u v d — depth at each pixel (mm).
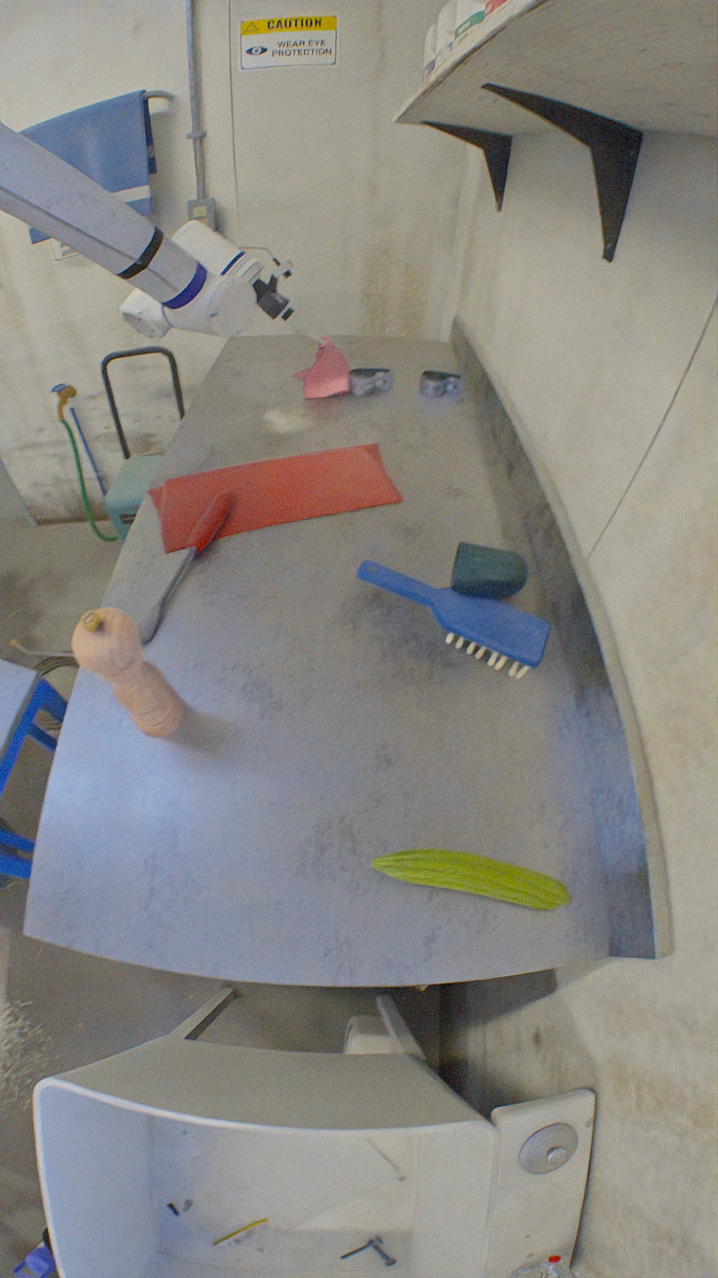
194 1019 681
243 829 405
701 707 302
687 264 237
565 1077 356
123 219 358
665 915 282
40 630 1583
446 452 727
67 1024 862
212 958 337
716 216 179
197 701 475
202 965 333
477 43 114
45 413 1402
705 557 299
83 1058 809
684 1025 222
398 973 335
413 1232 306
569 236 416
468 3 148
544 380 580
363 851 397
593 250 374
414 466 701
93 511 1855
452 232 929
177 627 526
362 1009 964
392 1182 381
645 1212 118
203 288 520
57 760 430
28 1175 502
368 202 870
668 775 335
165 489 659
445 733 462
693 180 179
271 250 995
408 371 903
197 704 473
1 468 1578
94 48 352
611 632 452
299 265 1039
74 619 1614
